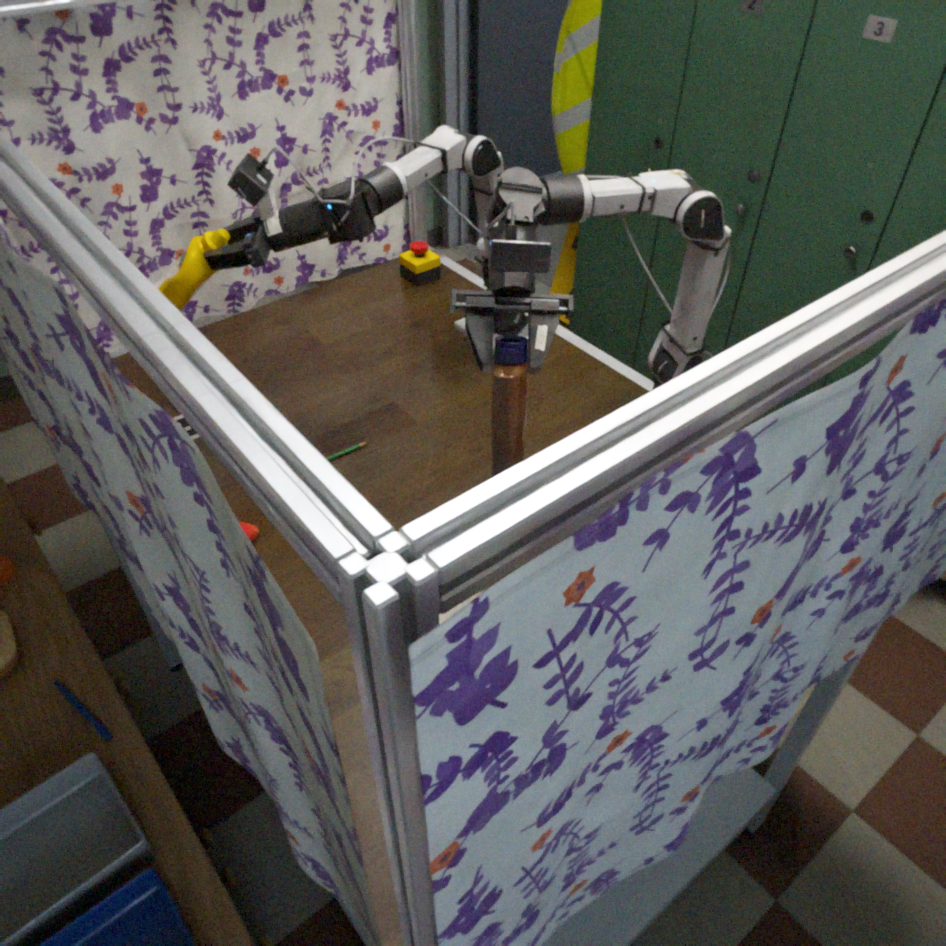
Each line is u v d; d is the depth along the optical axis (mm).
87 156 1304
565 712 424
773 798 1600
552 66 3601
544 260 847
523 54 3466
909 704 1981
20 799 887
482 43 3308
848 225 1737
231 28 1349
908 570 886
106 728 1000
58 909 809
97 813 916
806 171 1759
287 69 1450
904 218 1637
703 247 1062
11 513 1290
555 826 539
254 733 626
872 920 1607
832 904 1630
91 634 2135
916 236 1634
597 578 356
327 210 1095
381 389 1438
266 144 1497
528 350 935
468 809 402
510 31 3360
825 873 1676
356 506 327
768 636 597
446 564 304
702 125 1915
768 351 427
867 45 1549
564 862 631
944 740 1908
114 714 1015
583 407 1399
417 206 1746
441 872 422
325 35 1465
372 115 1598
